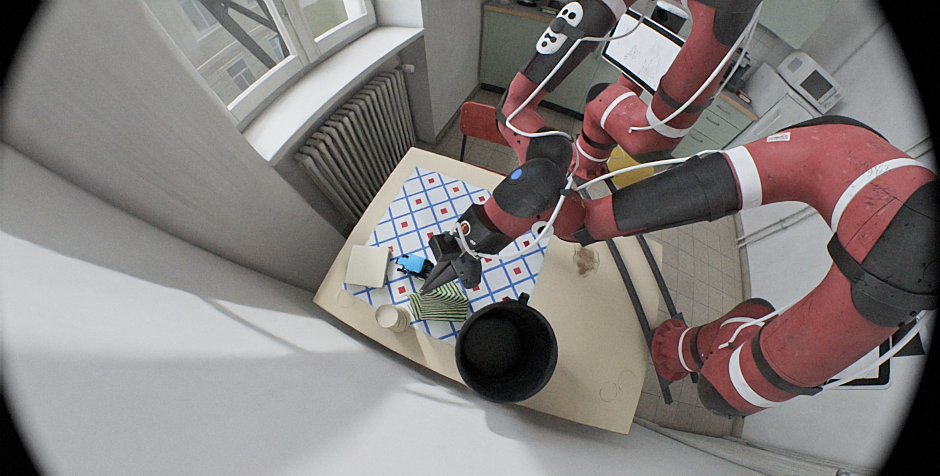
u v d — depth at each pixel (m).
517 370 0.549
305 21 0.675
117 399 0.057
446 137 1.946
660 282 0.662
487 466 0.245
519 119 0.398
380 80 1.076
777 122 0.895
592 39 0.282
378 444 0.209
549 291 0.681
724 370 0.228
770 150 0.147
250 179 0.588
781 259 1.040
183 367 0.129
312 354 0.369
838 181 0.076
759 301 0.283
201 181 0.437
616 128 0.509
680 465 0.358
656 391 1.116
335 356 0.430
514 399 0.365
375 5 0.939
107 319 0.091
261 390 0.184
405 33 0.974
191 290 0.260
